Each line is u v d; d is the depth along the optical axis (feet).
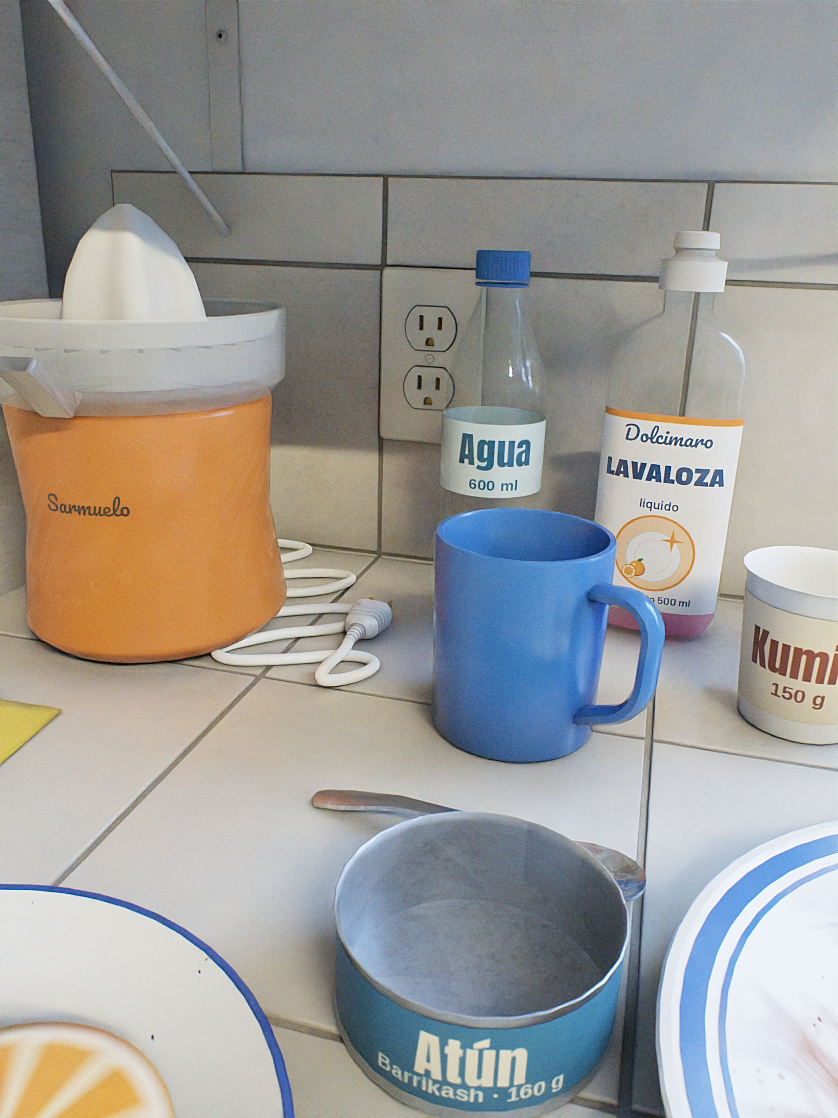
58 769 1.254
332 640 1.686
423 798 1.218
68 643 1.519
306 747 1.330
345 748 1.331
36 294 1.937
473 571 1.225
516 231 1.834
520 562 1.195
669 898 1.046
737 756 1.346
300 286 1.991
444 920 0.996
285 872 1.067
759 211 1.706
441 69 1.806
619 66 1.721
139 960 0.855
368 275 1.943
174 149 2.002
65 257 2.156
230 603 1.560
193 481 1.462
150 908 1.003
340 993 0.836
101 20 1.955
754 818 1.200
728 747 1.369
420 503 2.077
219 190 1.971
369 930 0.972
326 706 1.448
